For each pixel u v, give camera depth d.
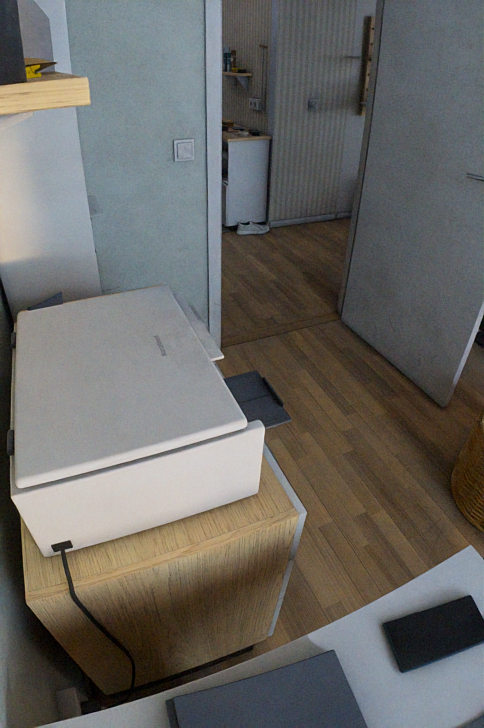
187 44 1.417
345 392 1.909
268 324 2.386
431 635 0.474
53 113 1.016
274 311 2.501
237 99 3.675
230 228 3.579
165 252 1.813
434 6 1.341
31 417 0.586
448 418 1.745
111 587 0.581
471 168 1.412
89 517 0.570
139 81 1.429
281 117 3.173
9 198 1.081
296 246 3.301
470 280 1.531
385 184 1.844
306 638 0.496
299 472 1.547
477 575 0.545
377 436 1.681
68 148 1.074
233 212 3.485
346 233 3.539
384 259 1.963
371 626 0.503
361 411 1.805
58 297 1.097
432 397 1.839
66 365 0.686
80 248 1.225
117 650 0.723
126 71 1.397
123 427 0.573
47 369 0.677
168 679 0.948
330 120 3.326
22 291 1.225
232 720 0.397
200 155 1.650
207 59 1.458
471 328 1.570
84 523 0.573
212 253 1.884
